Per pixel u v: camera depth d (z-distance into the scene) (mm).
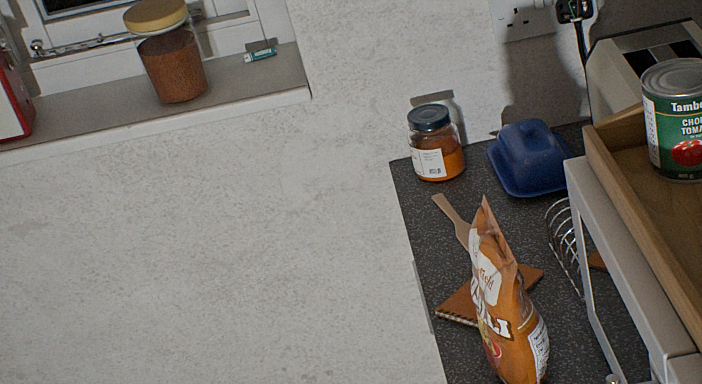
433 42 1765
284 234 1931
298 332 2046
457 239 1662
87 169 1831
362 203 1911
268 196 1888
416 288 2016
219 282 1973
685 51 1634
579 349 1429
